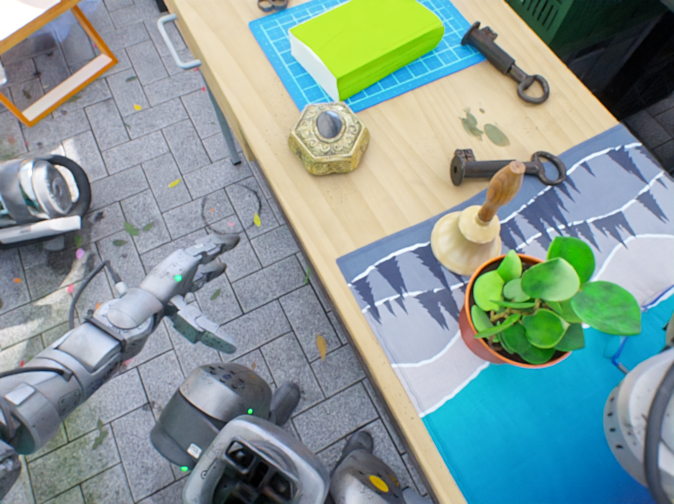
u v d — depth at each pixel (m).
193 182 1.462
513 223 0.522
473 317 0.366
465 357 0.458
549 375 0.453
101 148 1.508
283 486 0.387
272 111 0.581
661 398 0.165
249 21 0.645
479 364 0.456
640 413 0.174
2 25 1.327
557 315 0.345
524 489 0.412
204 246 0.567
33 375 0.361
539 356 0.375
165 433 0.517
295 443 0.474
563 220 0.524
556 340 0.347
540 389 0.447
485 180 0.545
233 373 0.589
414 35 0.578
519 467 0.418
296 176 0.542
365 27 0.584
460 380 0.449
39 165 1.211
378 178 0.543
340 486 0.511
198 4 0.657
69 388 0.374
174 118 1.564
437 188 0.539
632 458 0.177
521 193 0.538
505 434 0.430
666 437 0.164
